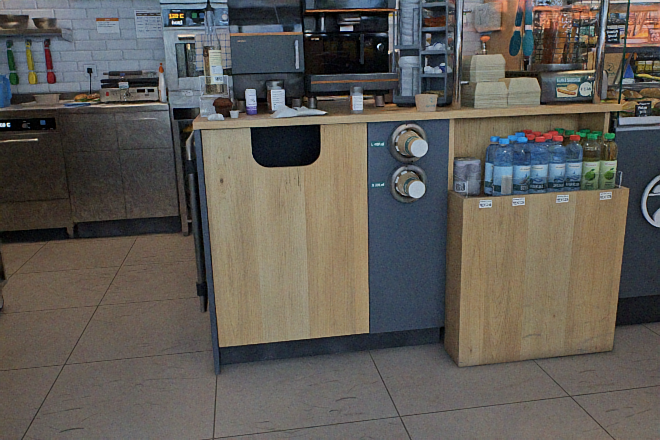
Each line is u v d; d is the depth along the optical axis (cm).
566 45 236.6
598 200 210.7
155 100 412.2
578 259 215.4
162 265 344.1
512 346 220.2
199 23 365.9
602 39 217.3
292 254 213.9
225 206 205.7
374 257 219.3
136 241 394.2
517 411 191.0
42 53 432.2
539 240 210.9
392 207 215.5
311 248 214.5
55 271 339.2
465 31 477.3
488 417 188.2
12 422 193.1
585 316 222.0
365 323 225.5
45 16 426.5
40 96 414.0
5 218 389.1
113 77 405.8
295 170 206.4
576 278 217.3
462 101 242.5
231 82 376.5
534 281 214.8
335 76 216.2
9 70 431.6
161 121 388.2
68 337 254.0
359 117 203.3
